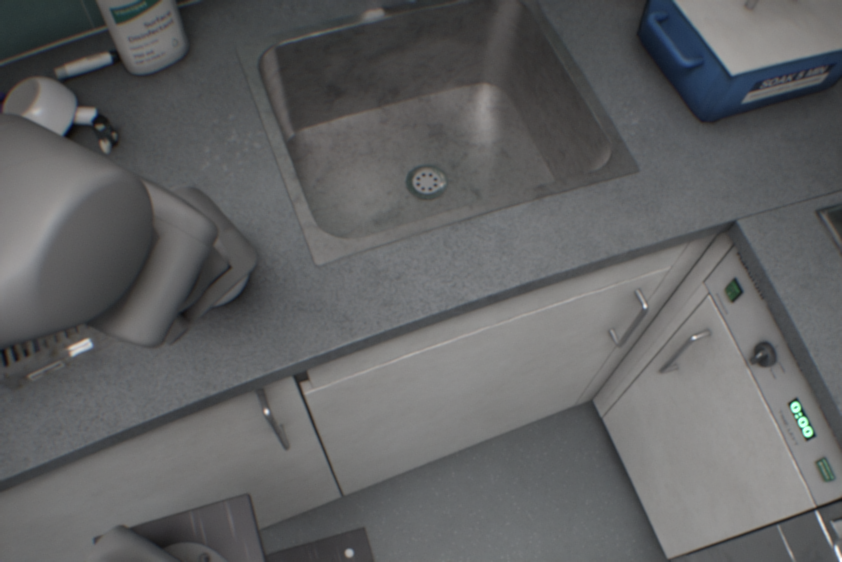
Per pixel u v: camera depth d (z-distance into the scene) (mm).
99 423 721
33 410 712
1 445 697
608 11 979
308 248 808
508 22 998
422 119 1088
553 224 864
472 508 1699
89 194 222
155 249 296
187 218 300
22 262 214
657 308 1224
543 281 855
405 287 813
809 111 990
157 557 542
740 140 950
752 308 988
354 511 1655
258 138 836
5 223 212
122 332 301
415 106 1090
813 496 1014
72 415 718
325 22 896
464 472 1718
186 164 812
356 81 1005
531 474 1742
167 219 294
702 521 1393
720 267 1021
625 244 873
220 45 865
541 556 1696
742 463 1173
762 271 903
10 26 770
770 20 866
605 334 1244
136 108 823
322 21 898
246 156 827
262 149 832
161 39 797
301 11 898
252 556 677
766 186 935
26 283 219
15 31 780
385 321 799
